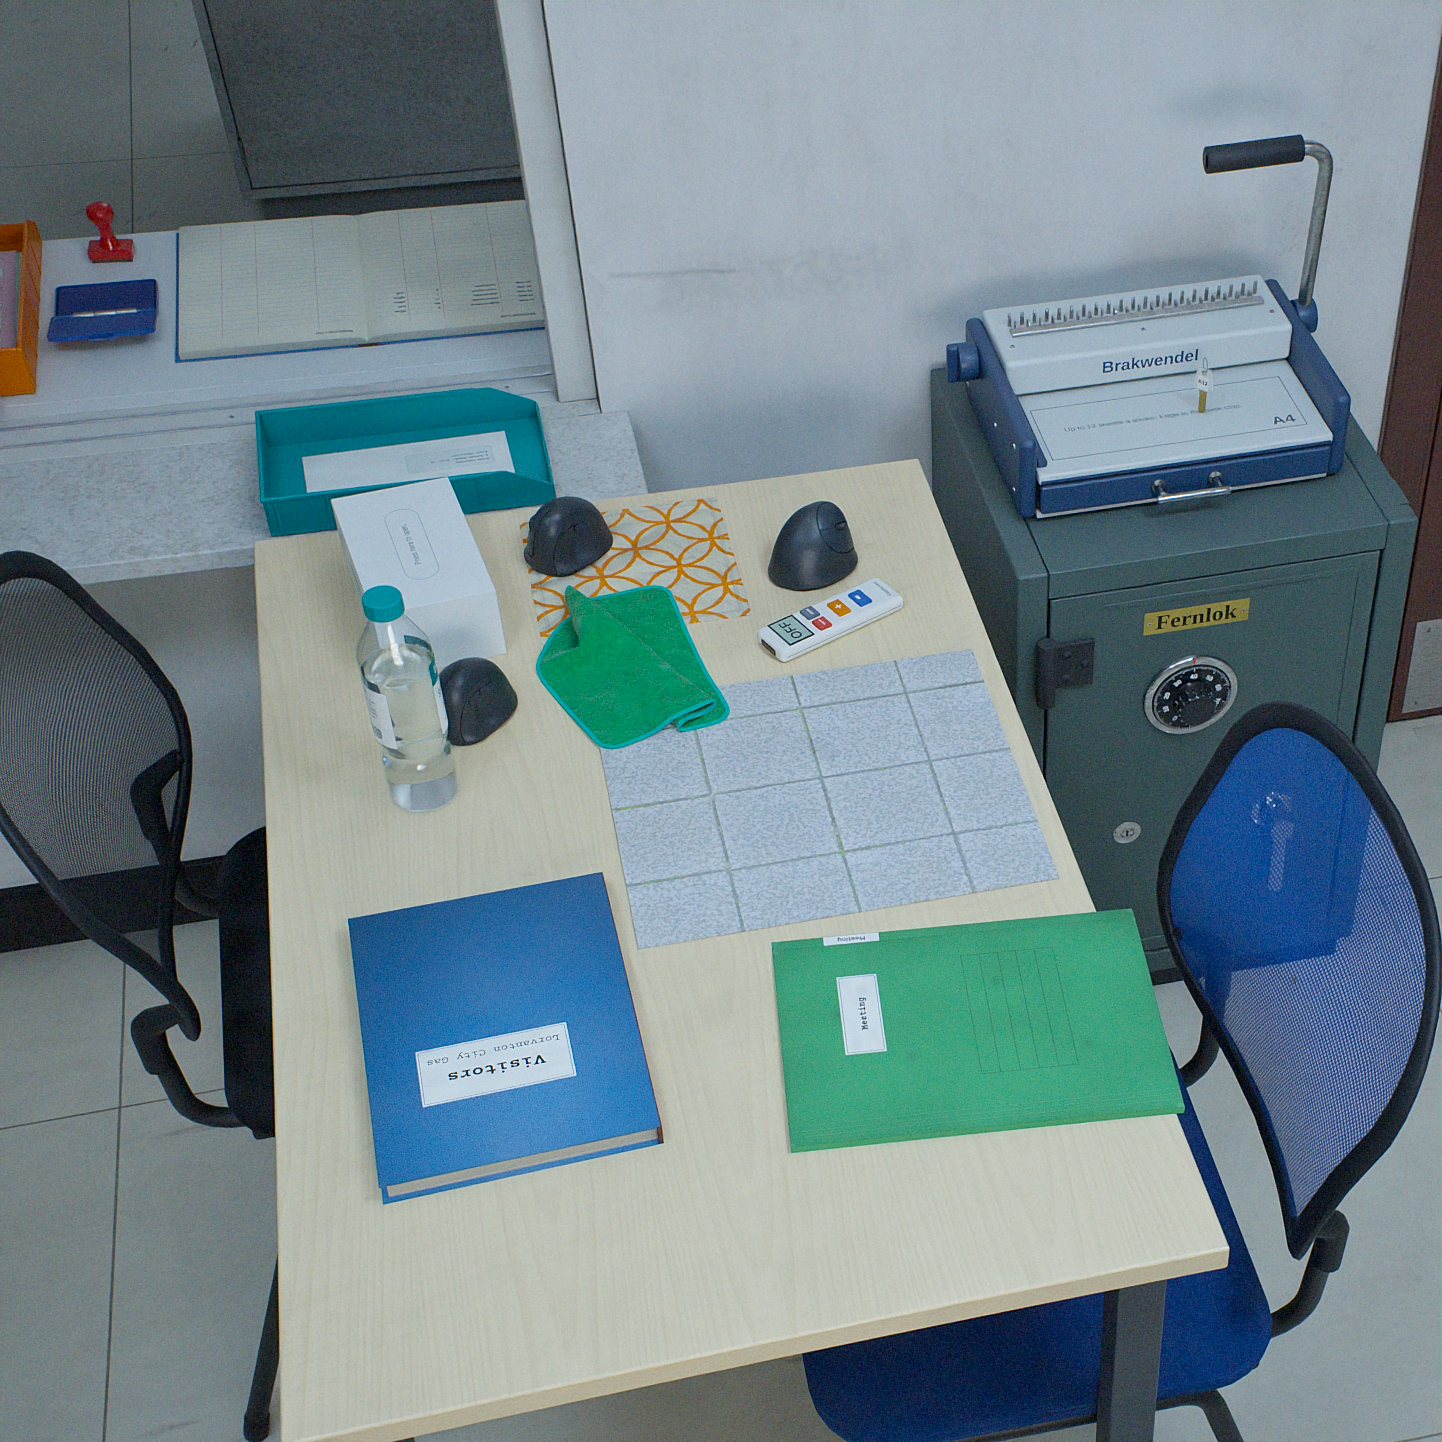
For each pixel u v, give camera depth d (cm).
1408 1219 275.3
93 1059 292.9
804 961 202.1
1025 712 262.2
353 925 202.5
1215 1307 211.0
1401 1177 279.8
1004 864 211.0
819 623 233.7
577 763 221.2
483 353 282.9
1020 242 272.3
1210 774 220.0
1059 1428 209.5
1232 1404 257.0
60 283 292.3
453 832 214.2
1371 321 291.6
